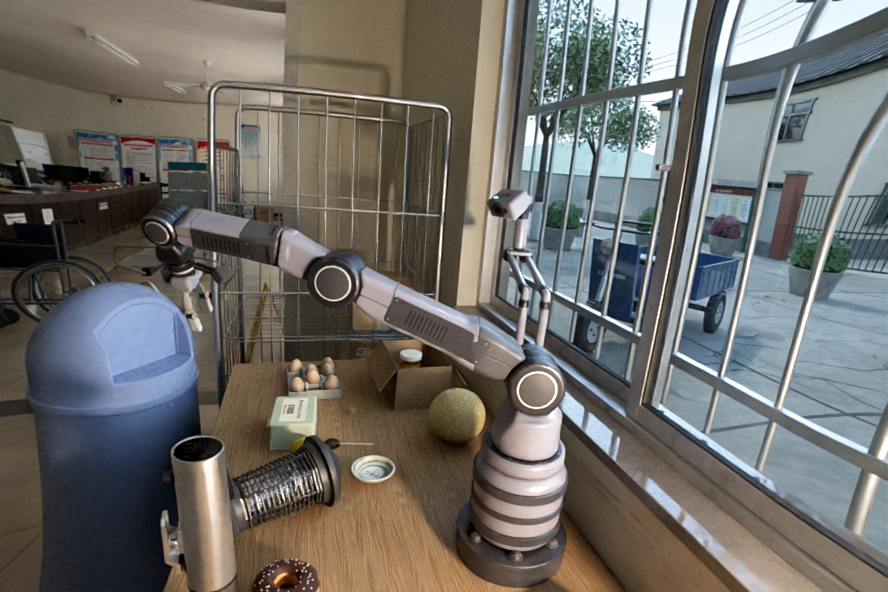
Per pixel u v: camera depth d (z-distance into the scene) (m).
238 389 1.412
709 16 0.744
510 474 0.773
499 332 0.772
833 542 0.585
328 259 0.711
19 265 3.682
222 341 1.750
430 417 1.195
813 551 0.601
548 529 0.805
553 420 0.771
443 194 1.725
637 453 0.865
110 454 1.360
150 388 1.386
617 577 0.846
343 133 2.691
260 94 10.015
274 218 12.724
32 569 1.717
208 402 2.925
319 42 2.524
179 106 11.711
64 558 1.443
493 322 1.590
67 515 1.403
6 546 1.817
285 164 2.645
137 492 1.424
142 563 1.491
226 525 0.570
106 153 11.395
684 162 0.810
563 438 1.038
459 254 1.727
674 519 0.690
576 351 1.202
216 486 0.545
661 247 0.869
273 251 0.716
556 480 0.789
